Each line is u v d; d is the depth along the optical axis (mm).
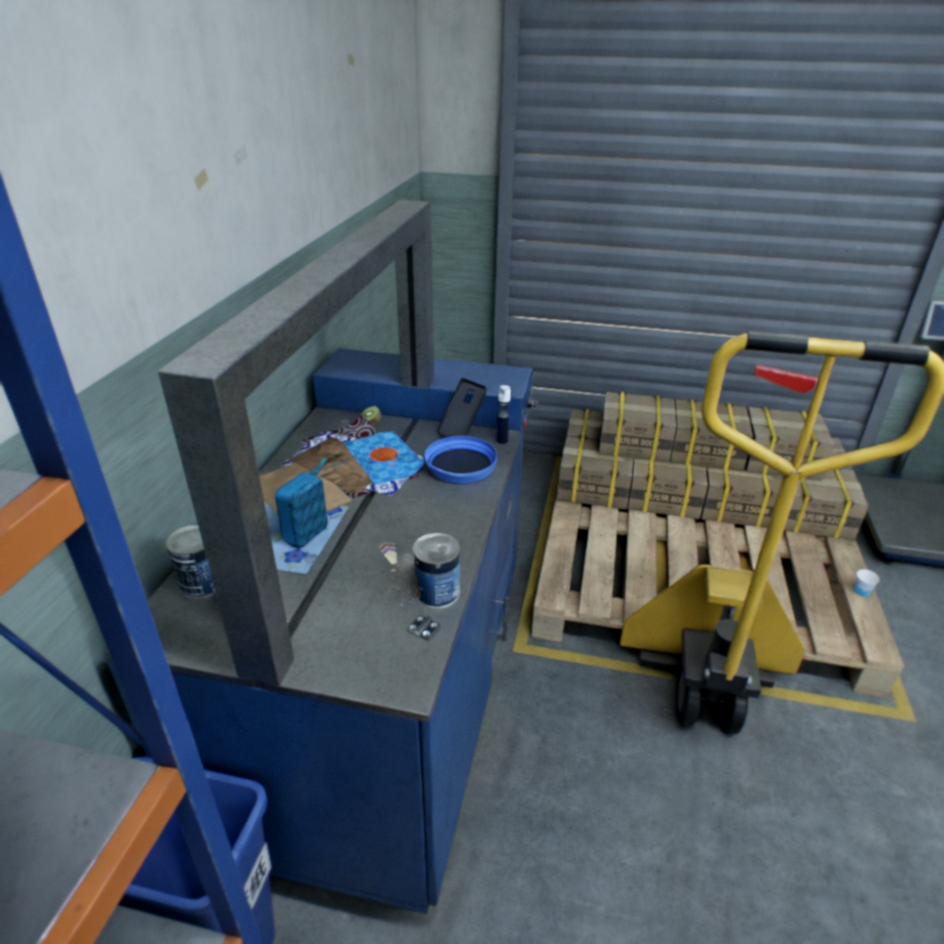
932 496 2828
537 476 3119
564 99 2513
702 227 2638
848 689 2142
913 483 2906
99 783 777
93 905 675
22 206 986
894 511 2738
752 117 2421
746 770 1907
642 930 1569
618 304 2859
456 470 1715
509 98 2508
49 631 1142
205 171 1397
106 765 796
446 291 3048
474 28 2489
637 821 1782
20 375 524
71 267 1089
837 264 2601
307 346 1971
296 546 1470
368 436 1855
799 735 2002
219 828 910
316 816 1374
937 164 2375
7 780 779
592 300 2871
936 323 2604
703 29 2325
